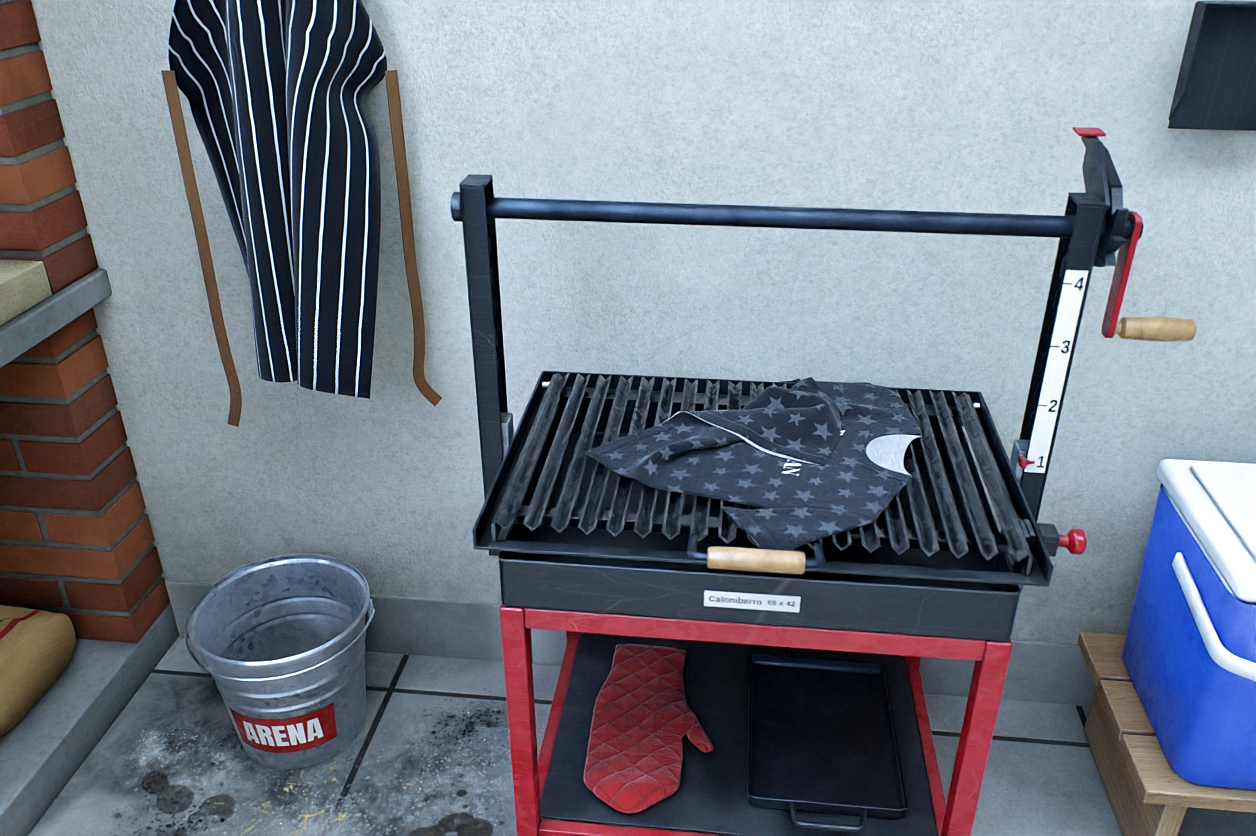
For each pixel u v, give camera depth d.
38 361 1.583
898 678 1.676
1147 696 1.513
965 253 1.469
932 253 1.474
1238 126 1.302
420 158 1.491
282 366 1.475
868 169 1.429
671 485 1.255
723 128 1.424
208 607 1.683
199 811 1.610
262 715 1.609
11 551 1.766
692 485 1.254
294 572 1.781
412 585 1.863
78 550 1.750
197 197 1.468
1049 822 1.593
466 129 1.464
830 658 1.718
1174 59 1.322
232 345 1.670
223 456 1.775
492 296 1.306
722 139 1.431
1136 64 1.329
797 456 1.311
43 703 1.706
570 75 1.413
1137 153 1.380
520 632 1.248
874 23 1.340
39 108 1.470
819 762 1.513
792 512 1.202
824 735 1.560
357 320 1.440
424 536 1.808
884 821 1.424
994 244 1.459
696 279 1.531
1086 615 1.735
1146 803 1.488
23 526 1.737
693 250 1.511
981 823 1.591
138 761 1.700
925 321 1.523
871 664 1.678
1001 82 1.357
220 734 1.753
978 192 1.427
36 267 1.480
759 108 1.406
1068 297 1.183
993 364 1.543
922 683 1.834
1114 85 1.344
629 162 1.460
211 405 1.729
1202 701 1.346
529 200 1.218
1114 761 1.615
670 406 1.445
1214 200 1.398
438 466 1.737
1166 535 1.458
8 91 1.408
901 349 1.548
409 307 1.604
